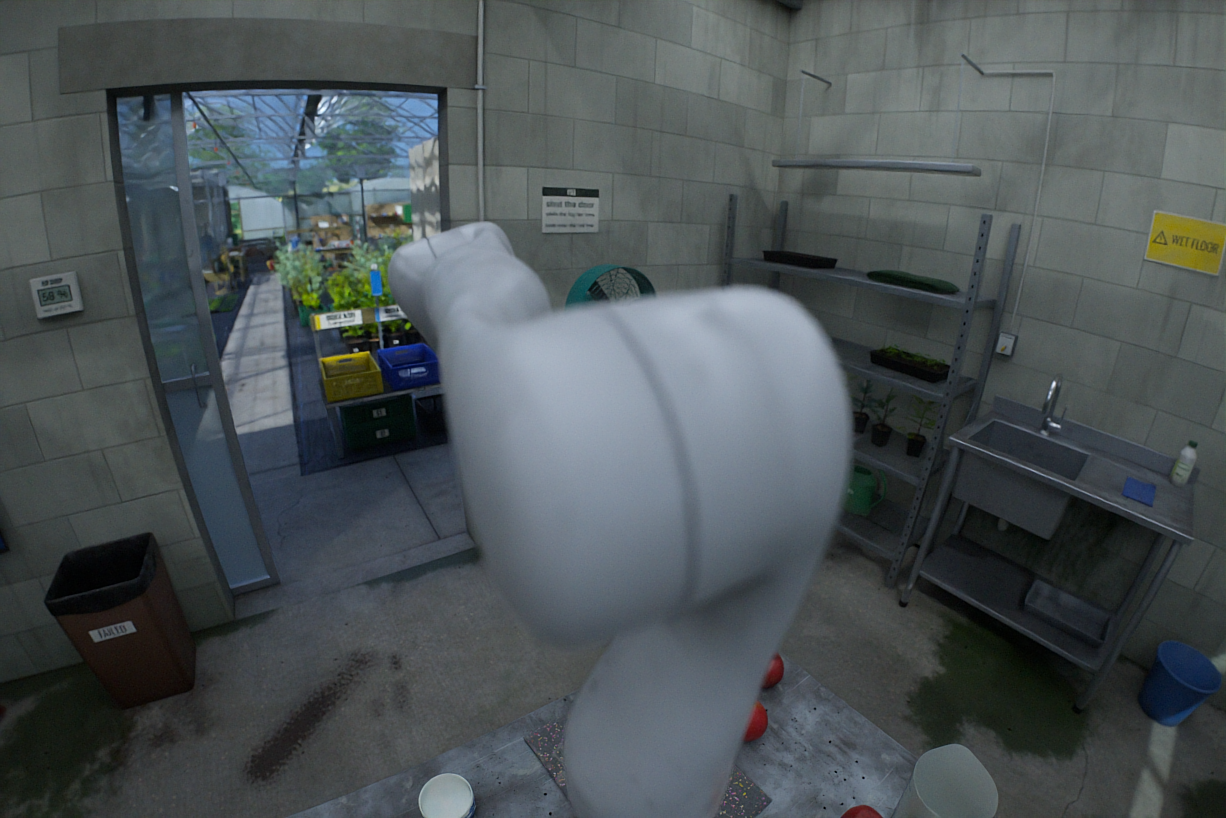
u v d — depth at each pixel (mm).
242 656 1742
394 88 1712
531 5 1802
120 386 1418
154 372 1530
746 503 115
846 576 2424
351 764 1415
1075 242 1753
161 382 1602
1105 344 1735
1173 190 1385
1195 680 1420
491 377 112
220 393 1770
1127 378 1682
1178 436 1539
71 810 1001
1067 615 1807
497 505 106
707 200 2693
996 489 1800
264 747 1407
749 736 747
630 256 2529
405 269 359
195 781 1234
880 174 2426
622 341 116
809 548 141
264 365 5273
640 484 103
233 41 1279
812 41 2517
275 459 3276
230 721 1468
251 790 1259
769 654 177
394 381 3391
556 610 105
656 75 2245
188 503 1675
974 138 1991
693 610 192
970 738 1532
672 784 197
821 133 2642
